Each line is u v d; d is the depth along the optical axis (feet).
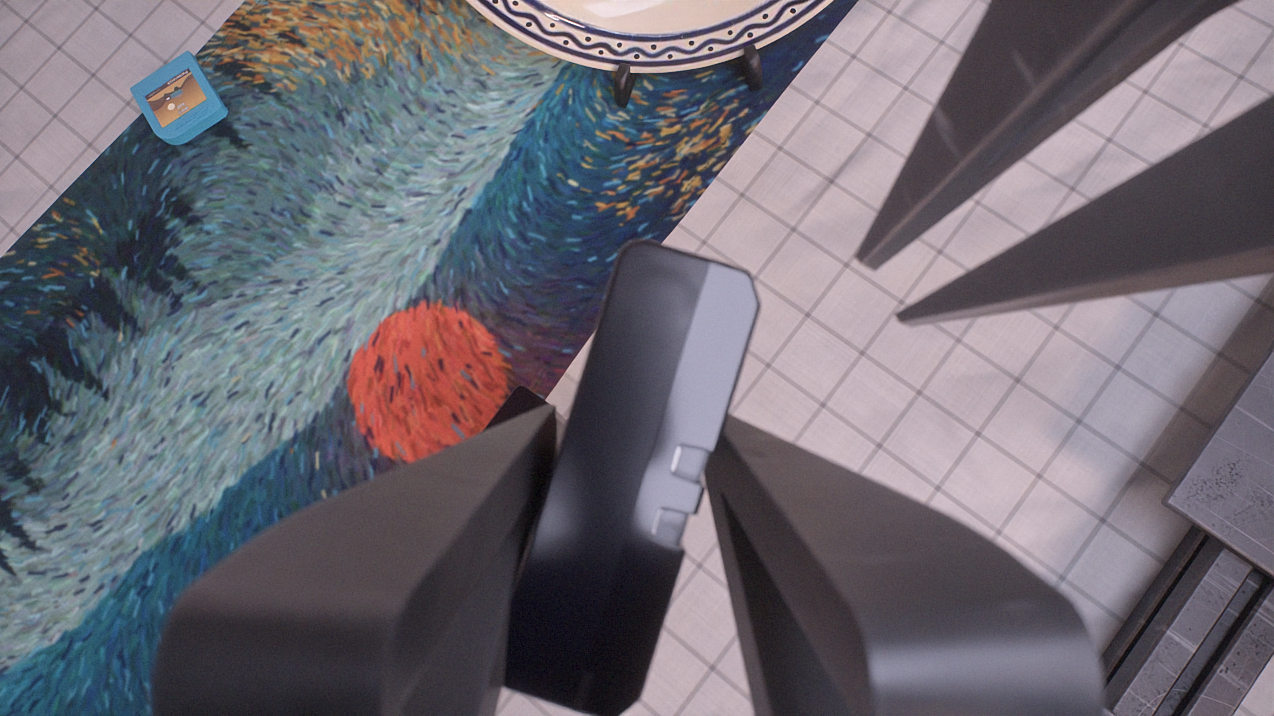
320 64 1.733
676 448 0.386
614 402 0.386
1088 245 0.324
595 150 1.618
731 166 1.581
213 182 1.700
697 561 1.427
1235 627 1.206
